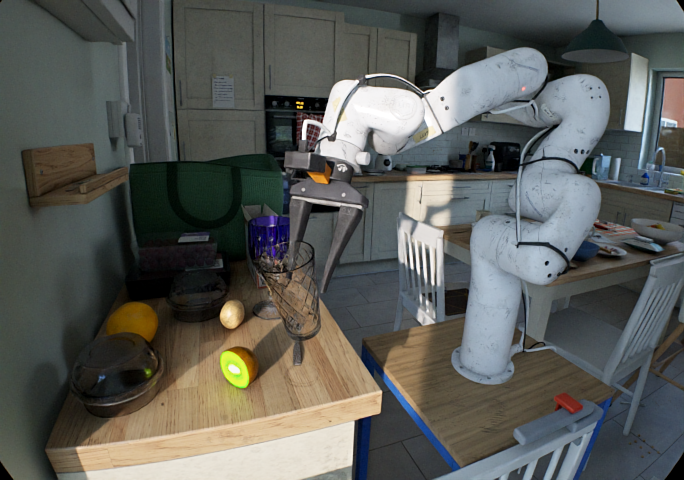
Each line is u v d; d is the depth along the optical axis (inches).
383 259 128.07
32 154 15.39
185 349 21.49
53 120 18.94
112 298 28.82
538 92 23.59
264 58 94.86
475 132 150.87
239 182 34.38
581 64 144.22
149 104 67.75
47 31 17.39
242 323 24.80
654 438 51.80
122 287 29.79
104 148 29.20
